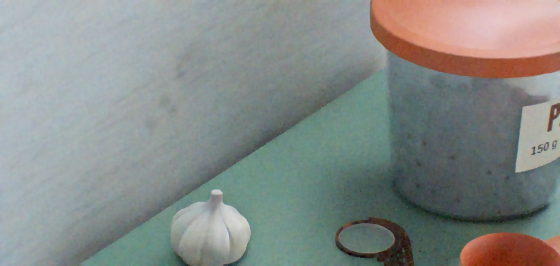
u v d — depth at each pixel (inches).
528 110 45.27
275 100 51.99
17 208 43.54
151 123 47.13
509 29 45.52
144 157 47.36
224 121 50.06
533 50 44.18
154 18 45.76
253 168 49.97
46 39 42.42
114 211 46.99
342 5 53.47
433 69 44.52
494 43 44.77
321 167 50.02
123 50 45.09
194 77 48.13
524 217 47.59
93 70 44.32
